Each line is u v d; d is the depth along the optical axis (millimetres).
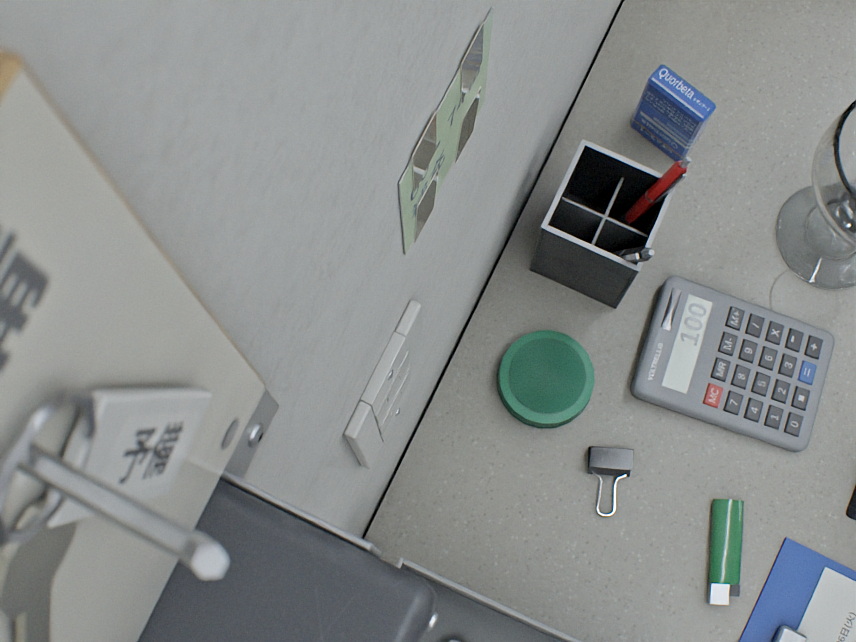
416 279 489
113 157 151
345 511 623
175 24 150
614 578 781
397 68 285
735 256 848
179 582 238
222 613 236
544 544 788
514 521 793
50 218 116
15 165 104
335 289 334
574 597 777
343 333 378
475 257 693
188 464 214
